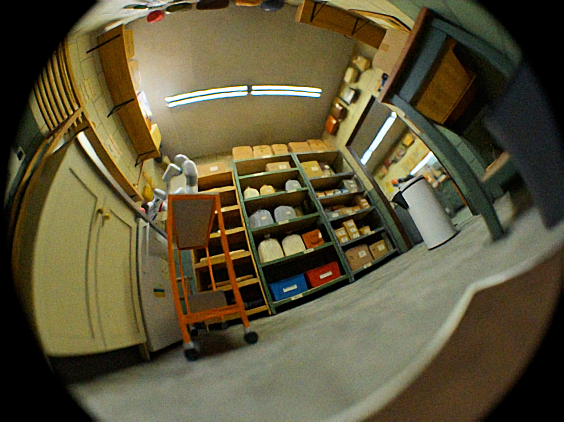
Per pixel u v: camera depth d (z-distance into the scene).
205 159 2.844
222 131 2.596
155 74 1.259
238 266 2.073
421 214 1.091
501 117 0.126
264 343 0.619
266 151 2.605
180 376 0.307
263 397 0.206
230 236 1.961
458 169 0.430
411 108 0.544
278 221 2.077
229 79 1.835
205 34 1.117
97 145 0.642
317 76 2.184
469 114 0.766
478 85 0.434
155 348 0.498
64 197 0.222
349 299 0.958
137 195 1.259
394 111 1.684
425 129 0.520
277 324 0.979
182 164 1.199
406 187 1.187
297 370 0.305
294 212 2.206
